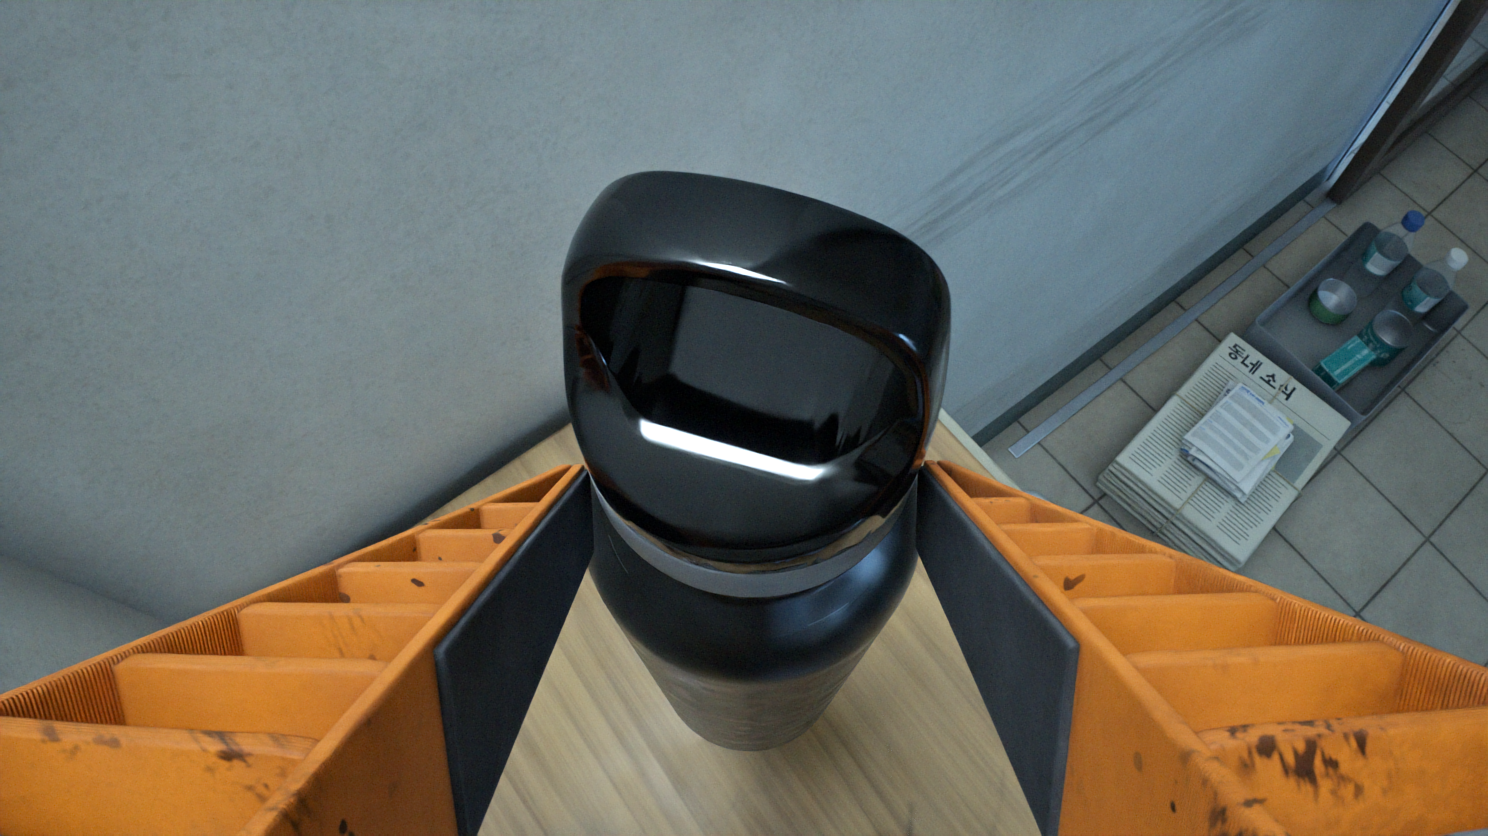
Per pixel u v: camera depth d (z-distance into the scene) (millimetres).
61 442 350
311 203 348
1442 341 1493
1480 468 1386
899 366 101
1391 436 1423
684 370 127
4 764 60
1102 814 71
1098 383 1497
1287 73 1004
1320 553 1347
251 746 59
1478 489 1370
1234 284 1566
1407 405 1445
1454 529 1345
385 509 541
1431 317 1493
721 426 123
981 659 108
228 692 73
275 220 343
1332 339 1506
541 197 427
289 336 392
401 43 320
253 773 60
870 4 467
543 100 383
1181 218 1182
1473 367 1467
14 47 234
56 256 292
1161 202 1068
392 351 442
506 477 559
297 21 289
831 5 449
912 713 482
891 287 97
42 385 325
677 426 123
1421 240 1589
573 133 408
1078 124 746
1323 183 1659
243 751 59
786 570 127
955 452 547
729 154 491
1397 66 1349
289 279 369
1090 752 74
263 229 342
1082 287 1128
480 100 362
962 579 118
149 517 416
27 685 66
